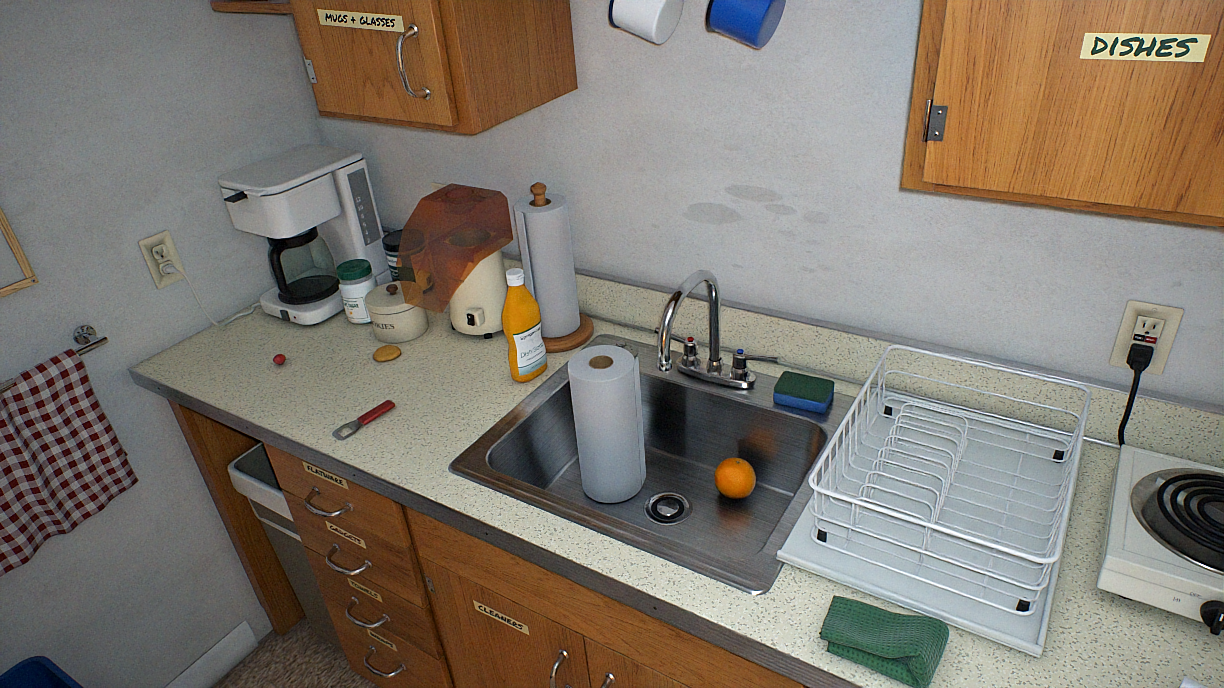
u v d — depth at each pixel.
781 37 1.253
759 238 1.451
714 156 1.419
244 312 1.895
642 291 1.634
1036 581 1.037
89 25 1.500
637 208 1.566
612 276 1.678
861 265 1.368
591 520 1.202
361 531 1.538
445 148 1.771
